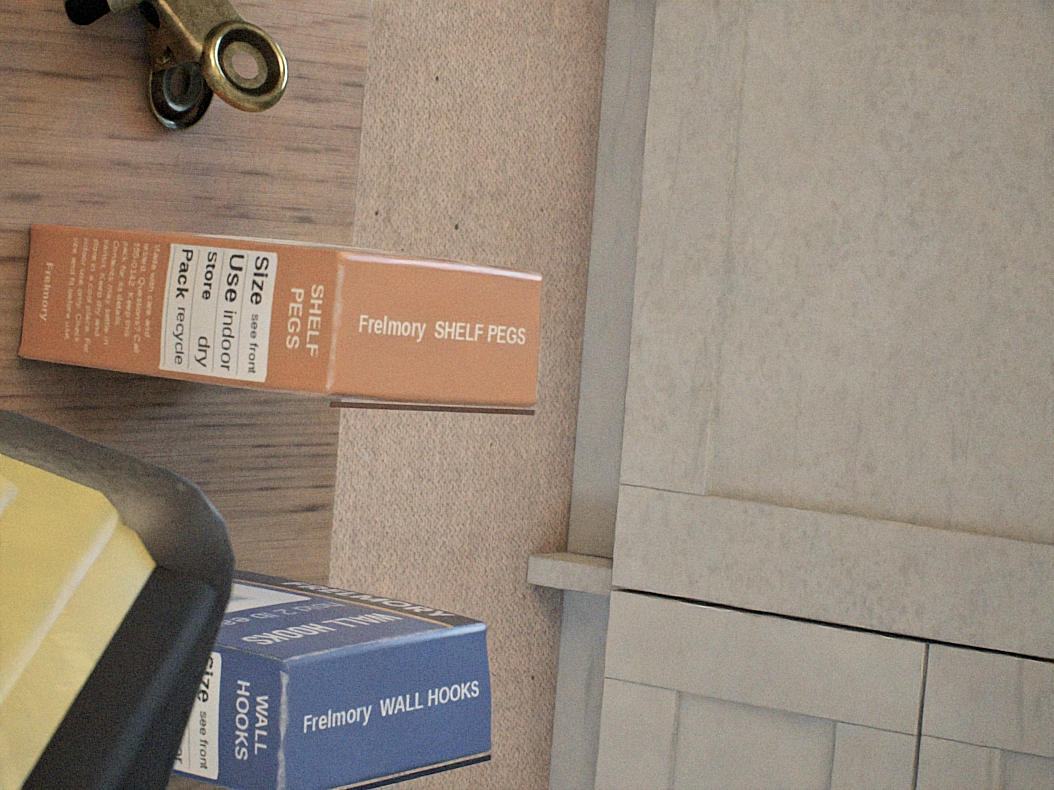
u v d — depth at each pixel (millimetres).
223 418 736
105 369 661
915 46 1882
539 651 2106
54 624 101
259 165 737
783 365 1943
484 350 658
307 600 677
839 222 1917
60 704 98
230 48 691
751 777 1958
